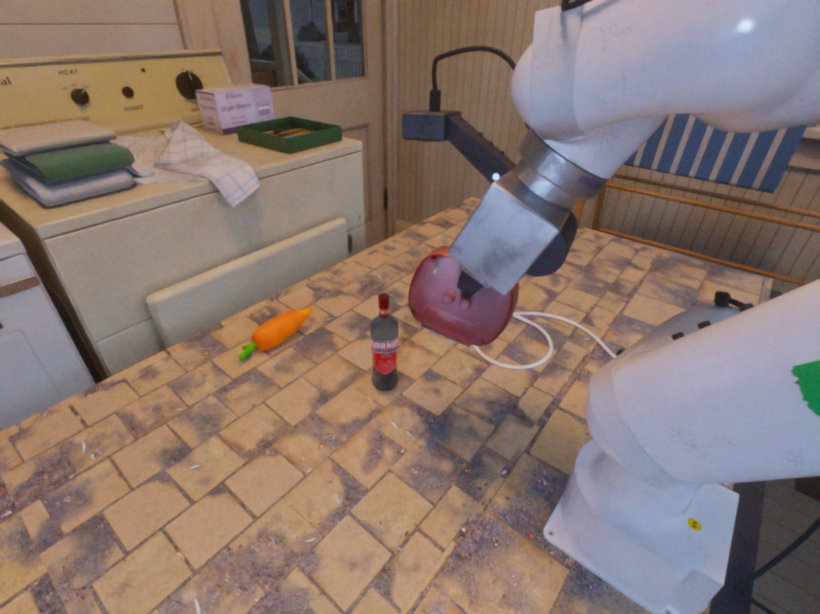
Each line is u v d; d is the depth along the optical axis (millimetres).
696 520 397
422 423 581
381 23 1939
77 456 531
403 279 898
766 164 1107
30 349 650
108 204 698
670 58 218
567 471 524
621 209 1700
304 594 408
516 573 427
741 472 213
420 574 423
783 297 187
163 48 1317
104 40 1200
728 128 257
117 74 1090
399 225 2488
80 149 719
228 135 1105
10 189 752
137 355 812
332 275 909
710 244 1556
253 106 1141
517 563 435
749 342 192
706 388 209
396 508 480
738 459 209
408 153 2253
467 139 376
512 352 706
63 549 439
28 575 420
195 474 513
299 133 1073
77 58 1026
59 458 529
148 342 820
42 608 397
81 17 1146
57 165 663
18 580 416
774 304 188
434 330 451
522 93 293
